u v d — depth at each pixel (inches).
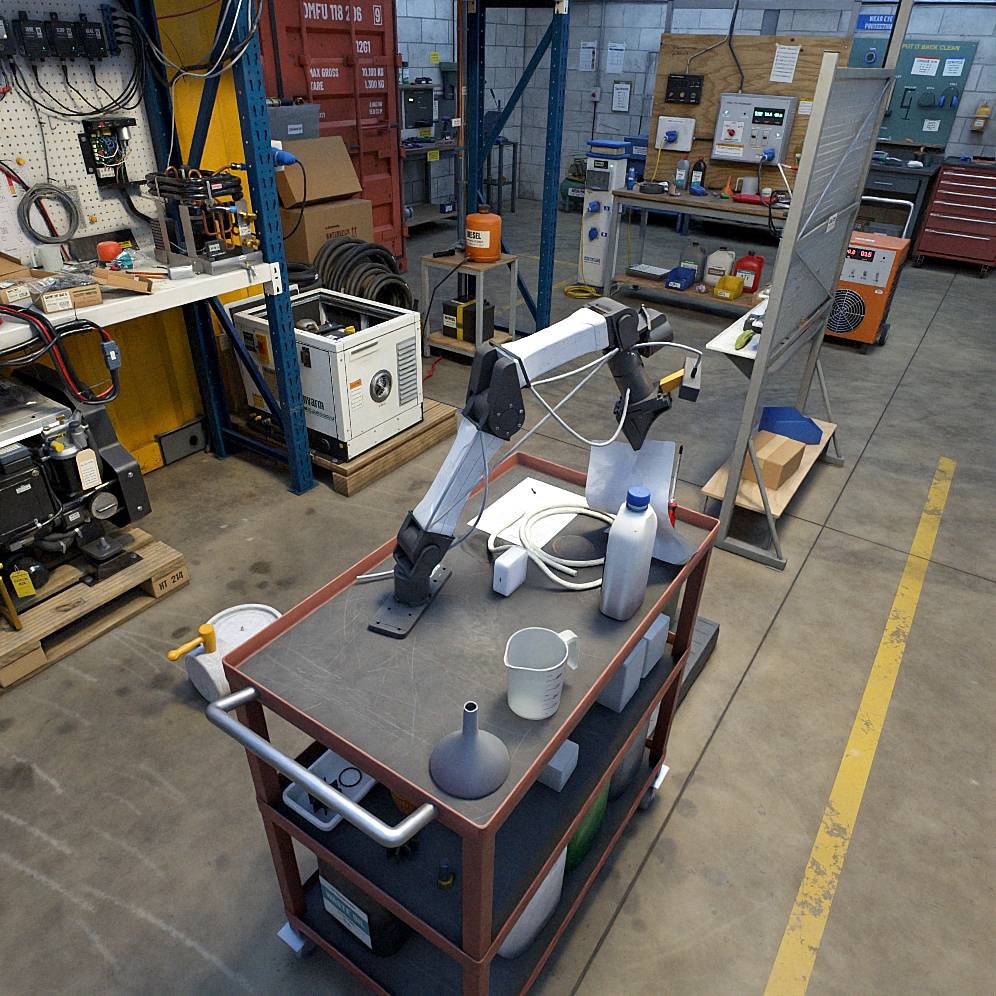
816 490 133.13
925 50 262.37
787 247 91.32
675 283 213.97
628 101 329.74
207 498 125.18
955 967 63.31
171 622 98.44
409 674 44.70
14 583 86.96
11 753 79.68
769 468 115.14
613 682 58.20
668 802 76.90
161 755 80.13
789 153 198.58
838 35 275.67
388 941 55.29
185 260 102.03
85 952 62.48
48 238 100.67
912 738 84.94
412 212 287.41
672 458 50.40
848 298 189.79
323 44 195.87
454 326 179.01
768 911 67.26
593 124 342.54
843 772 80.64
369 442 128.42
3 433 84.11
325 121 204.75
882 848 72.92
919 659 96.23
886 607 105.22
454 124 166.14
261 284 138.67
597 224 228.80
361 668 45.01
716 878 69.88
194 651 84.54
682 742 83.67
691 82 203.21
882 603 105.97
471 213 178.14
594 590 52.12
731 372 181.27
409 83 292.66
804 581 109.95
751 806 76.72
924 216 285.50
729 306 228.70
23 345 80.77
